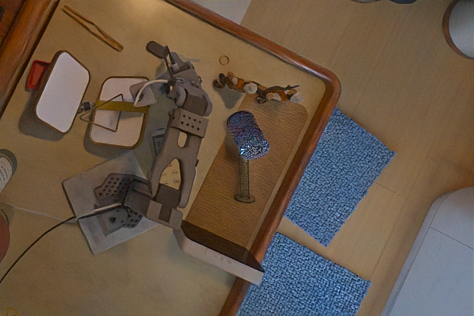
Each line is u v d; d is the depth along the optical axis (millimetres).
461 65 1696
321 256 1648
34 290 761
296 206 1665
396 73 1694
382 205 1673
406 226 1670
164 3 782
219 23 758
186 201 523
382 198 1674
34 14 640
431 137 1684
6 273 757
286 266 1649
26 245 764
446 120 1687
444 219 1553
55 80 690
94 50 778
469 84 1693
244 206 765
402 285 1589
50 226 765
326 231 1653
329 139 1665
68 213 766
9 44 638
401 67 1695
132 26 780
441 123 1686
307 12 1702
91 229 748
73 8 781
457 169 1680
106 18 781
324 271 1651
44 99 670
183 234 697
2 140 771
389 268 1663
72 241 764
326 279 1641
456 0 1687
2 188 643
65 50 705
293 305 1642
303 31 1699
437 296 1447
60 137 772
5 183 664
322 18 1701
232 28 756
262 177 768
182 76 625
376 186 1676
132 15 781
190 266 763
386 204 1673
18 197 767
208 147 772
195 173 534
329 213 1654
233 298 742
